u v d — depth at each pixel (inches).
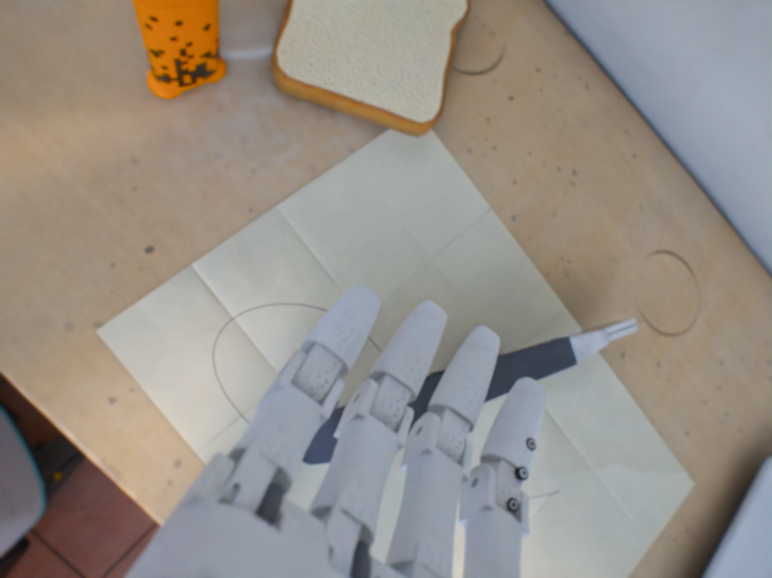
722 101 11.93
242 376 9.26
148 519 36.30
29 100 8.92
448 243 10.95
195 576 1.98
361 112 10.46
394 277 10.45
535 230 11.71
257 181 9.94
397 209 10.72
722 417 12.55
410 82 10.69
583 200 12.28
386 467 4.22
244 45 10.31
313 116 10.52
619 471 11.34
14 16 9.05
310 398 4.23
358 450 4.16
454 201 11.16
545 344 9.63
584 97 12.83
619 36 12.63
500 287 11.16
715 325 12.96
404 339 5.23
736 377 12.90
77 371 8.49
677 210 13.18
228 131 9.93
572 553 10.67
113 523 35.59
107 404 8.54
